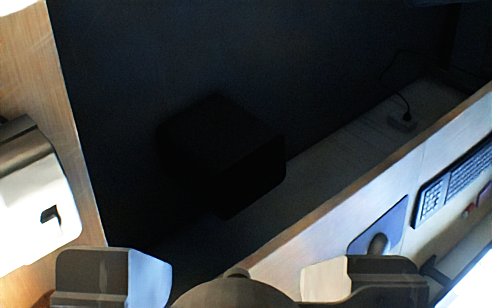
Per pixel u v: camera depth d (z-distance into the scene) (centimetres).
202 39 172.1
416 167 136.1
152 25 156.9
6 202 45.6
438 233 175.6
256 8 181.0
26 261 50.9
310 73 217.5
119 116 164.7
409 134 247.8
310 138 239.6
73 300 21.0
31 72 49.5
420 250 171.2
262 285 19.0
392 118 251.3
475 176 165.7
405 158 128.9
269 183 183.1
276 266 111.7
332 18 210.2
